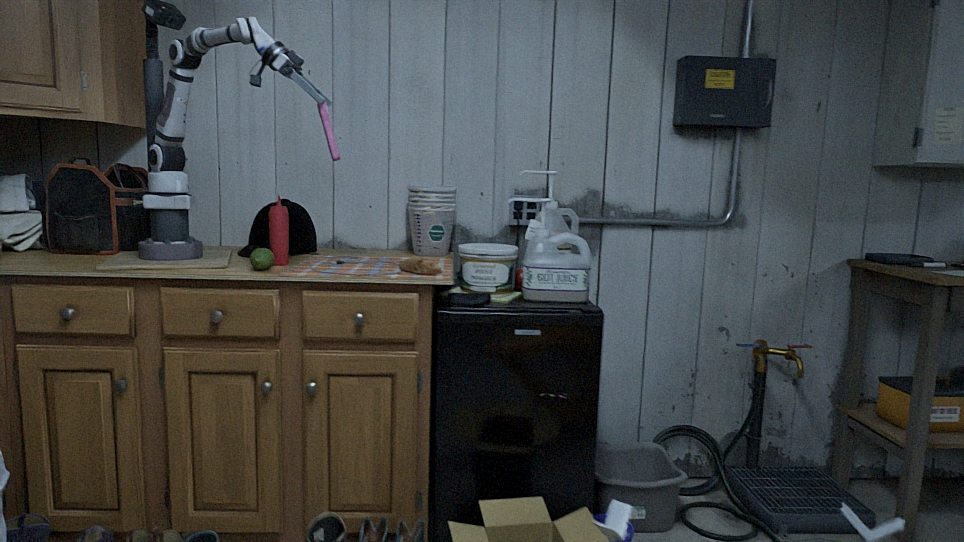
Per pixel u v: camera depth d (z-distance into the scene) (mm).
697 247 2326
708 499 2314
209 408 1692
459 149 2238
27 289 1626
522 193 2270
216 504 1738
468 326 1718
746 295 2361
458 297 1844
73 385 1668
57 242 1897
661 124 2256
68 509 1729
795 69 2245
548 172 2079
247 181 2224
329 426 1725
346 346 1702
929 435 2137
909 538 2069
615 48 2209
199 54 1655
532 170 2092
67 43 1773
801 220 2327
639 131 2254
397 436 1725
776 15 2215
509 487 1792
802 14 2218
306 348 1698
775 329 2385
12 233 1887
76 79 1800
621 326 2358
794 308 2376
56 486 1715
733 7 2204
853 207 2327
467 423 1759
